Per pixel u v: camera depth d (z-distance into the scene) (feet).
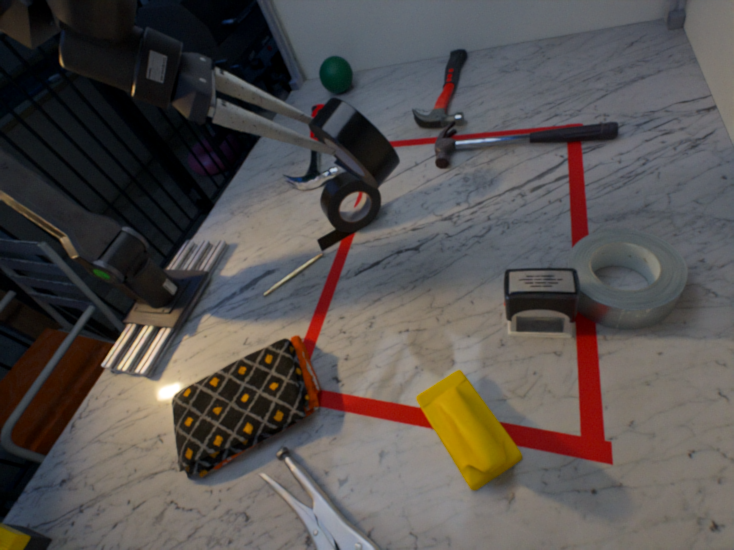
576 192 2.194
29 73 11.289
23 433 3.842
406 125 3.094
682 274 1.574
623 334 1.651
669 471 1.332
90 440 2.080
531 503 1.384
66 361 4.308
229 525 1.621
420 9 3.373
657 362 1.549
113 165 9.909
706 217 1.877
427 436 1.619
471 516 1.410
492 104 2.943
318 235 2.580
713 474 1.295
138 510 1.769
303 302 2.258
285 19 3.722
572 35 3.229
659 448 1.378
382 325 2.013
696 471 1.312
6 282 5.018
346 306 2.153
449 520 1.421
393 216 2.491
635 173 2.161
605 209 2.069
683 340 1.572
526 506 1.383
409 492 1.512
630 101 2.535
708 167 2.051
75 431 2.144
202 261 2.730
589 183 2.209
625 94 2.591
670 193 2.017
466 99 3.083
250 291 2.435
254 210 2.959
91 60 1.082
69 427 2.173
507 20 3.278
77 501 1.881
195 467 1.755
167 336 2.315
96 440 2.069
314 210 2.755
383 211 2.547
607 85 2.701
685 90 2.455
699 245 1.800
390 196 2.619
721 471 1.294
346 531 1.441
